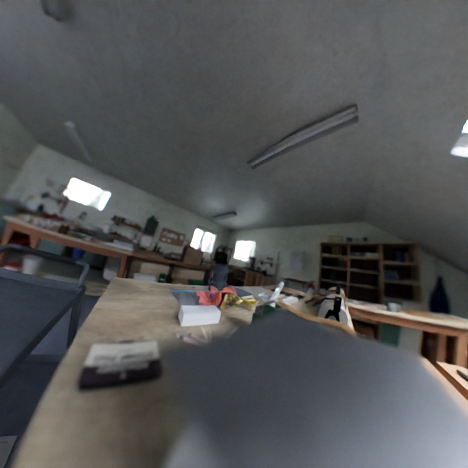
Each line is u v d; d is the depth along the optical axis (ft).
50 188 5.316
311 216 8.380
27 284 0.593
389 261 4.534
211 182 7.308
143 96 2.697
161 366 0.499
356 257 5.983
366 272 5.617
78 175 6.686
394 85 1.074
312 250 9.121
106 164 6.803
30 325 0.352
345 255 7.115
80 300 0.948
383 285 4.400
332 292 2.019
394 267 4.685
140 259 4.735
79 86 1.965
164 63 1.860
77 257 5.944
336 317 0.968
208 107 3.039
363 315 2.576
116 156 5.875
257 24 1.074
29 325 0.347
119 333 0.609
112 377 0.308
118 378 0.317
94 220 7.695
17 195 3.695
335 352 0.217
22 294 0.477
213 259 7.780
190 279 6.351
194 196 9.786
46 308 0.547
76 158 6.179
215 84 2.368
